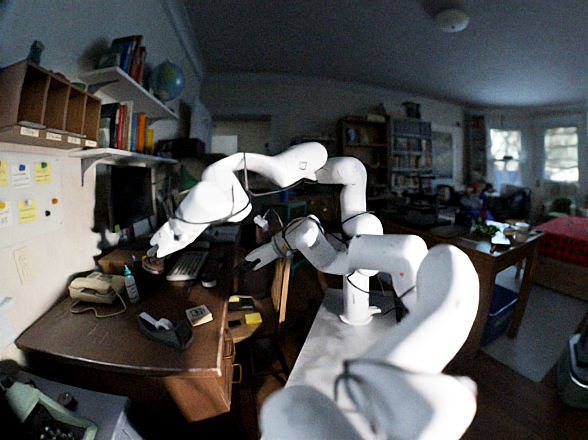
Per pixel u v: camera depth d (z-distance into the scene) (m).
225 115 2.939
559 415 0.464
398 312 1.603
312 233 0.566
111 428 0.138
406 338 0.232
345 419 0.165
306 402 0.175
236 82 2.930
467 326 0.247
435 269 0.310
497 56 2.223
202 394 0.361
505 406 0.665
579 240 1.429
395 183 3.789
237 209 0.451
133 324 0.419
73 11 0.289
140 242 0.843
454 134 4.652
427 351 0.216
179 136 2.059
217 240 1.272
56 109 0.313
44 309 0.261
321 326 0.743
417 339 0.228
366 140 3.558
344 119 3.382
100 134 0.578
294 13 1.692
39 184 0.325
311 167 0.600
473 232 1.264
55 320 0.260
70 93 0.368
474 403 0.750
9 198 0.188
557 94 2.891
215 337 0.471
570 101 3.016
